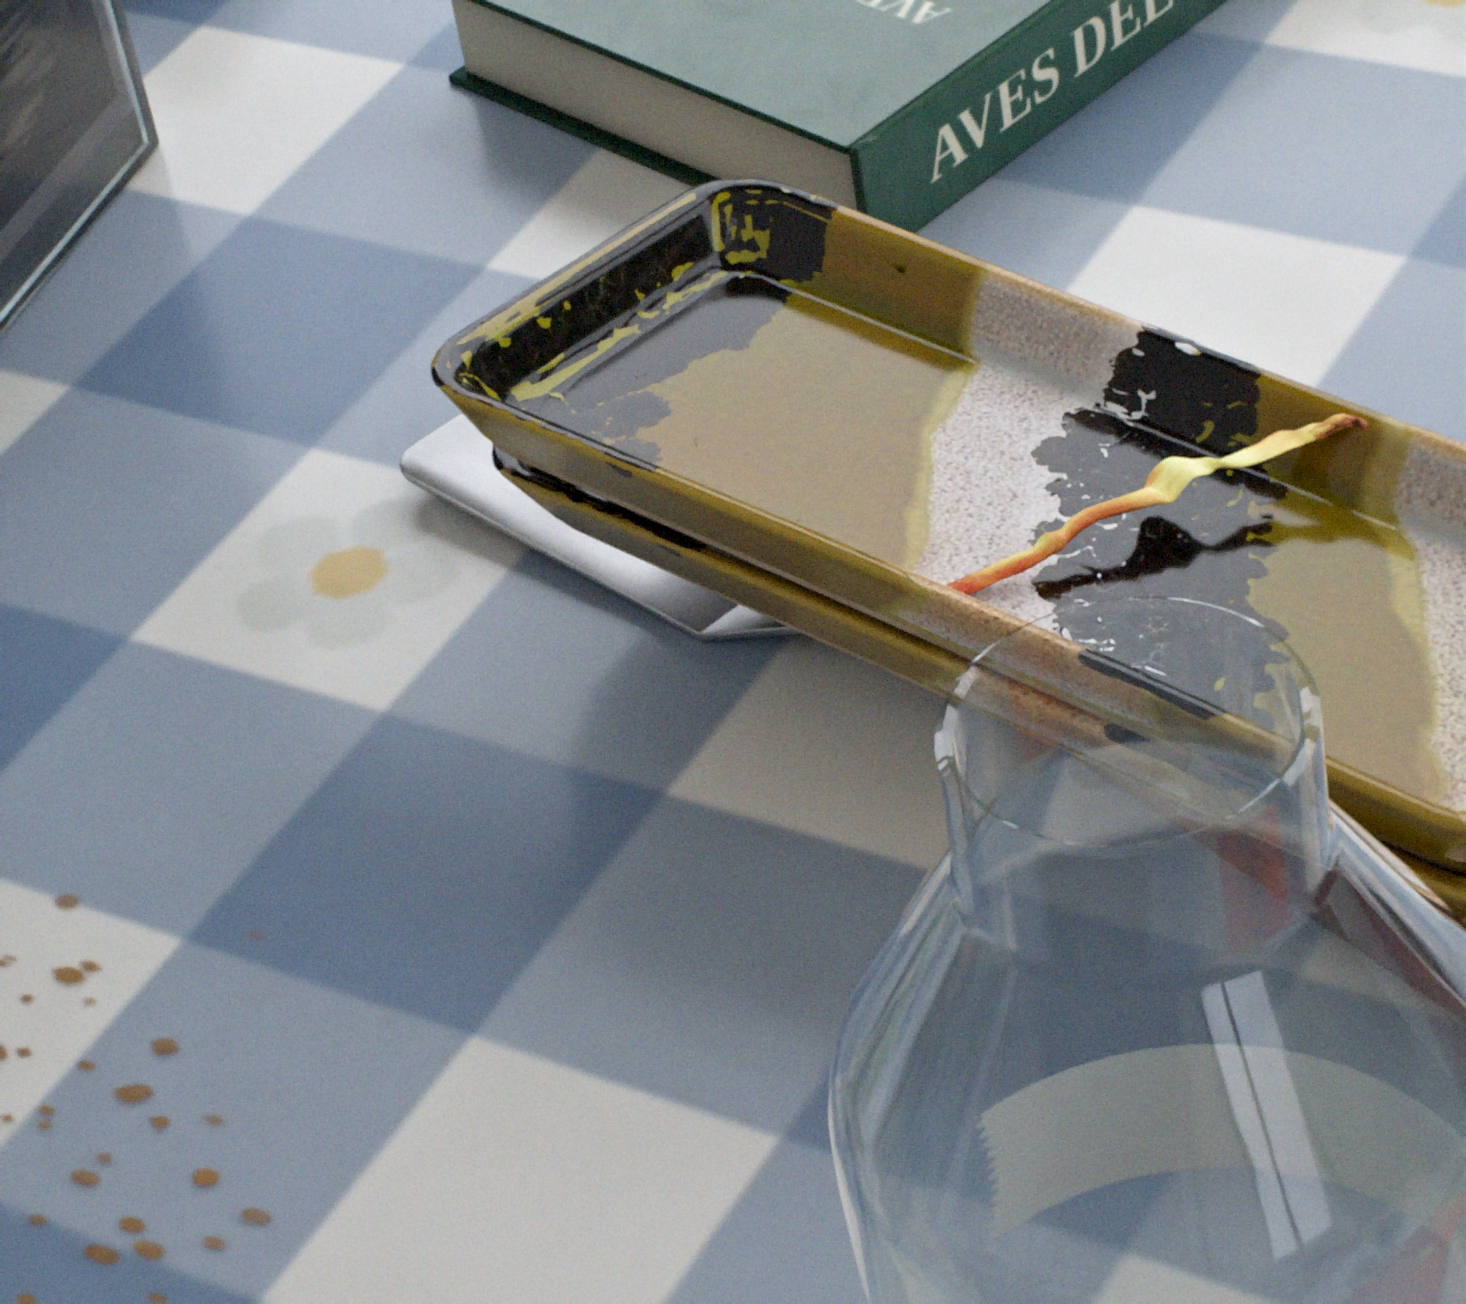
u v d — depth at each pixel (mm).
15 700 755
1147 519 692
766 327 744
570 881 692
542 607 751
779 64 833
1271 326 782
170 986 688
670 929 679
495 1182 641
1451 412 753
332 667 747
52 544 791
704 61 838
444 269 843
